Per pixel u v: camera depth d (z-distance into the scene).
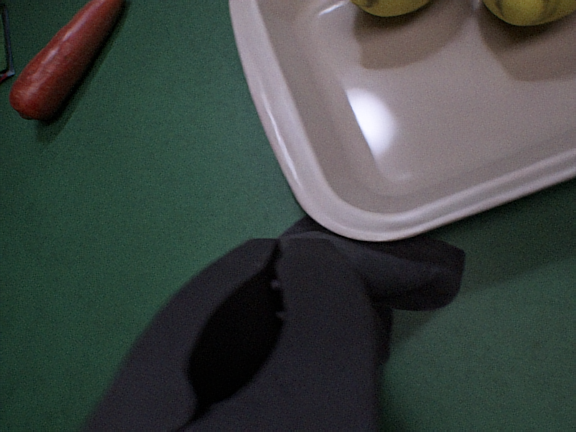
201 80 0.314
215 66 0.313
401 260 0.188
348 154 0.234
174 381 0.084
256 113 0.288
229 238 0.269
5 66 0.388
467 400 0.200
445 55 0.238
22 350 0.302
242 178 0.278
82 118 0.348
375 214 0.189
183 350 0.092
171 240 0.284
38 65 0.325
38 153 0.355
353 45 0.261
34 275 0.318
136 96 0.333
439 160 0.223
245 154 0.282
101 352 0.279
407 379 0.212
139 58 0.344
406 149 0.231
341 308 0.099
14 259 0.330
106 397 0.083
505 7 0.196
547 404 0.189
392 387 0.213
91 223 0.313
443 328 0.212
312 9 0.276
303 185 0.201
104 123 0.337
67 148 0.344
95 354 0.280
